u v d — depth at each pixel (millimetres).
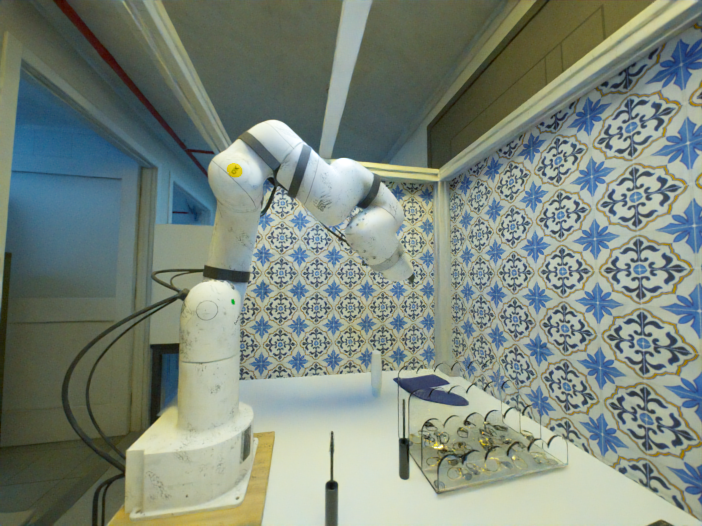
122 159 1958
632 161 365
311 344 755
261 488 329
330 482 290
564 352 458
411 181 827
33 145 1842
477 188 693
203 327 325
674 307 321
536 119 503
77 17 1008
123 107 1549
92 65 1297
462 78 1260
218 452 310
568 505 319
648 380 345
